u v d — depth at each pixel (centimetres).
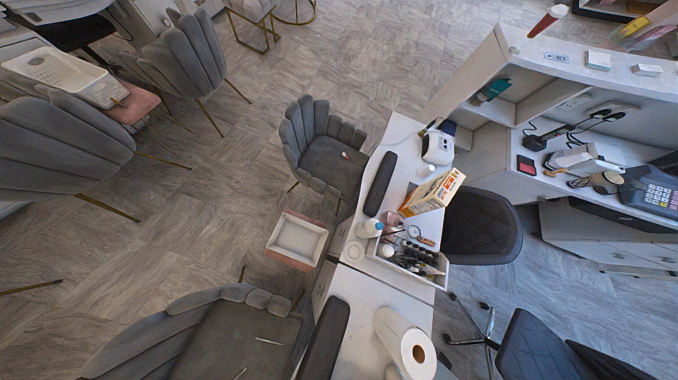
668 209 122.5
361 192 100.4
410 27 310.7
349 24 286.9
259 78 217.3
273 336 93.3
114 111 121.8
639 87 106.6
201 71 131.8
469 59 132.7
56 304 124.0
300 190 173.6
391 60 272.3
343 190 130.0
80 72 126.5
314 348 67.8
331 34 271.0
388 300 82.5
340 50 261.5
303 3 285.1
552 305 173.2
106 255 134.2
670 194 123.9
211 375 85.8
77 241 135.4
